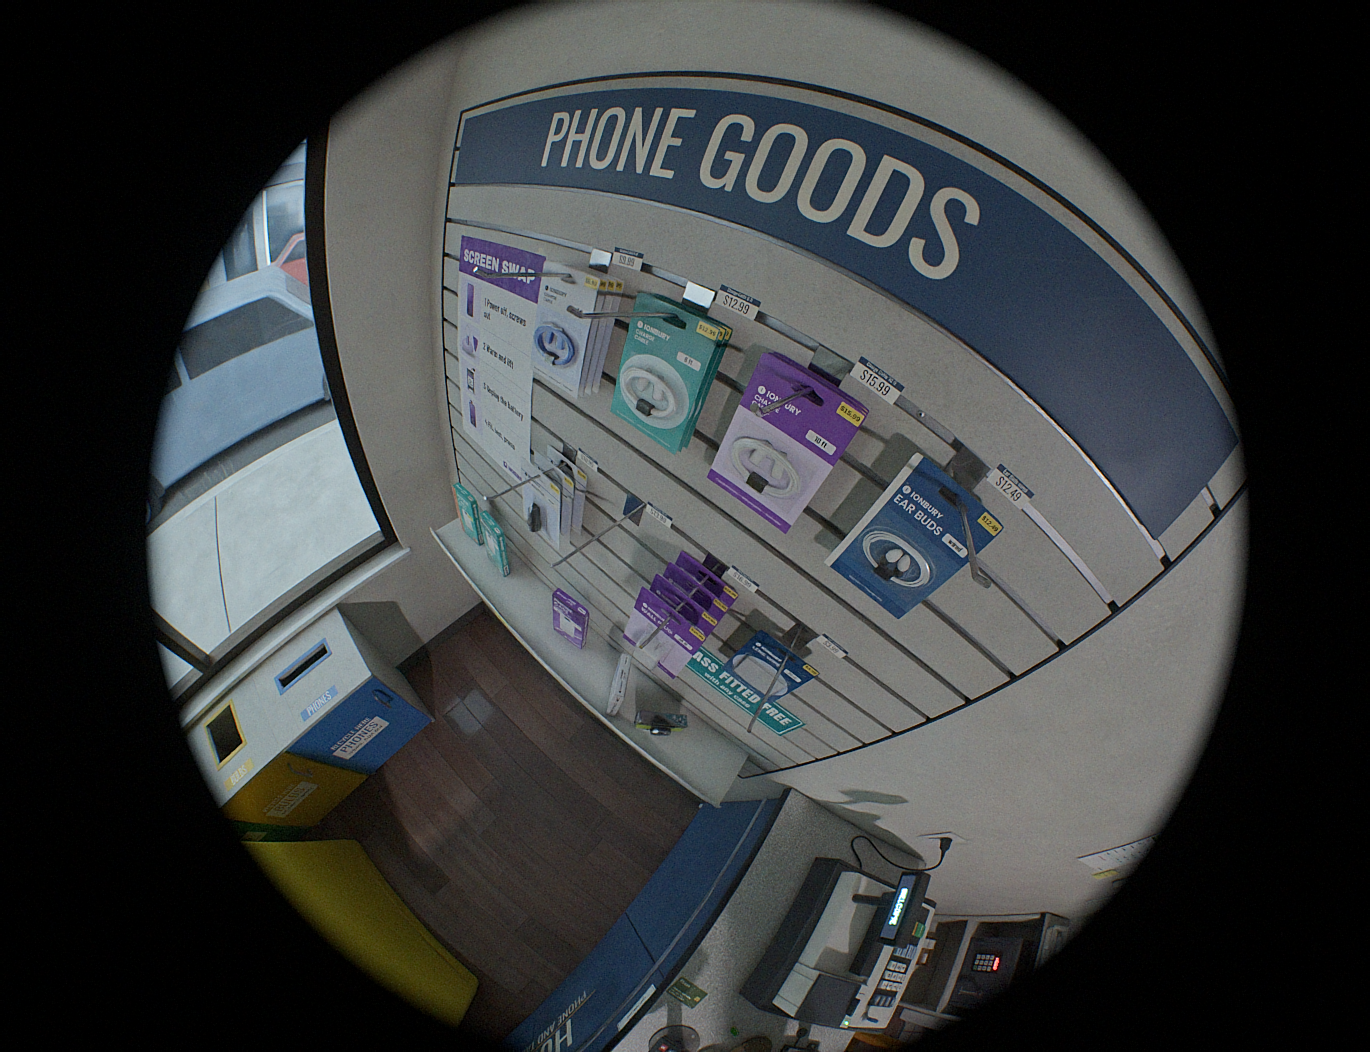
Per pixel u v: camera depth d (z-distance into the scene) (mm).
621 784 1377
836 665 459
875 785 593
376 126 217
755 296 284
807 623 451
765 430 318
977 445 241
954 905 798
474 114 272
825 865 601
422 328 657
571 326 358
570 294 336
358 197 306
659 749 706
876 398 275
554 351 390
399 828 856
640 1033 264
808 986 313
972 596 302
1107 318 120
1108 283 106
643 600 456
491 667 1524
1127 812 230
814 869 617
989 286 168
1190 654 144
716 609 481
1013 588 270
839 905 471
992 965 466
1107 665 232
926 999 600
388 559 963
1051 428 194
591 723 1529
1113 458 159
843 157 168
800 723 576
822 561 391
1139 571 173
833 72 132
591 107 215
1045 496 219
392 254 463
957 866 609
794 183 200
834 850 678
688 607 512
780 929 502
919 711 421
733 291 291
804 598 433
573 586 803
